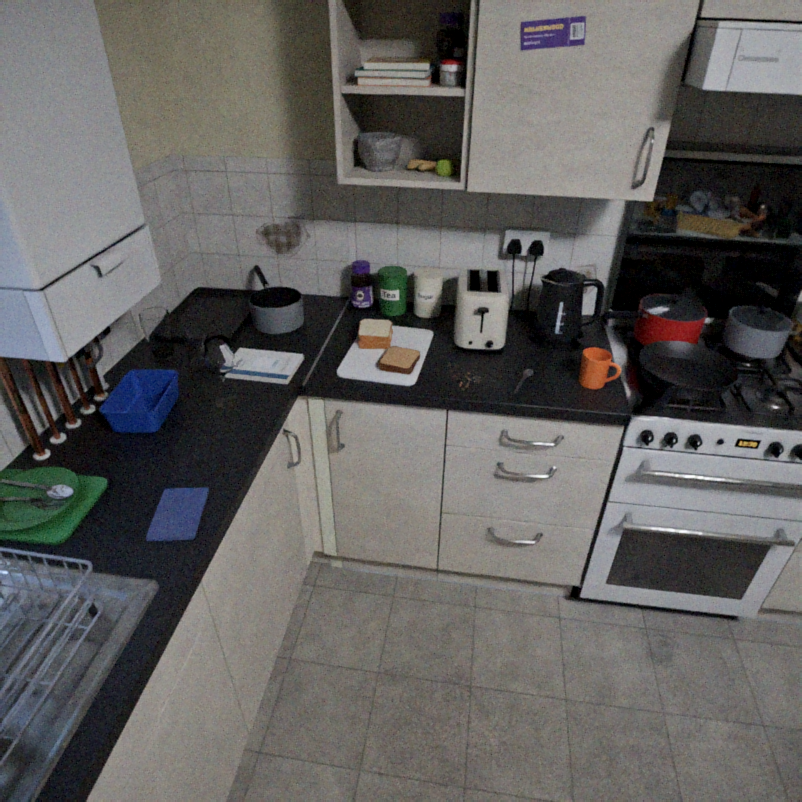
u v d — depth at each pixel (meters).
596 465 1.700
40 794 0.795
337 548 2.088
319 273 2.134
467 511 1.885
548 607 2.112
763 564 1.806
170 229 2.010
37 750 0.843
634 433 1.609
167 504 1.259
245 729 1.552
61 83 1.046
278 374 1.689
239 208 2.038
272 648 1.732
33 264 1.026
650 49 1.334
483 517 1.892
